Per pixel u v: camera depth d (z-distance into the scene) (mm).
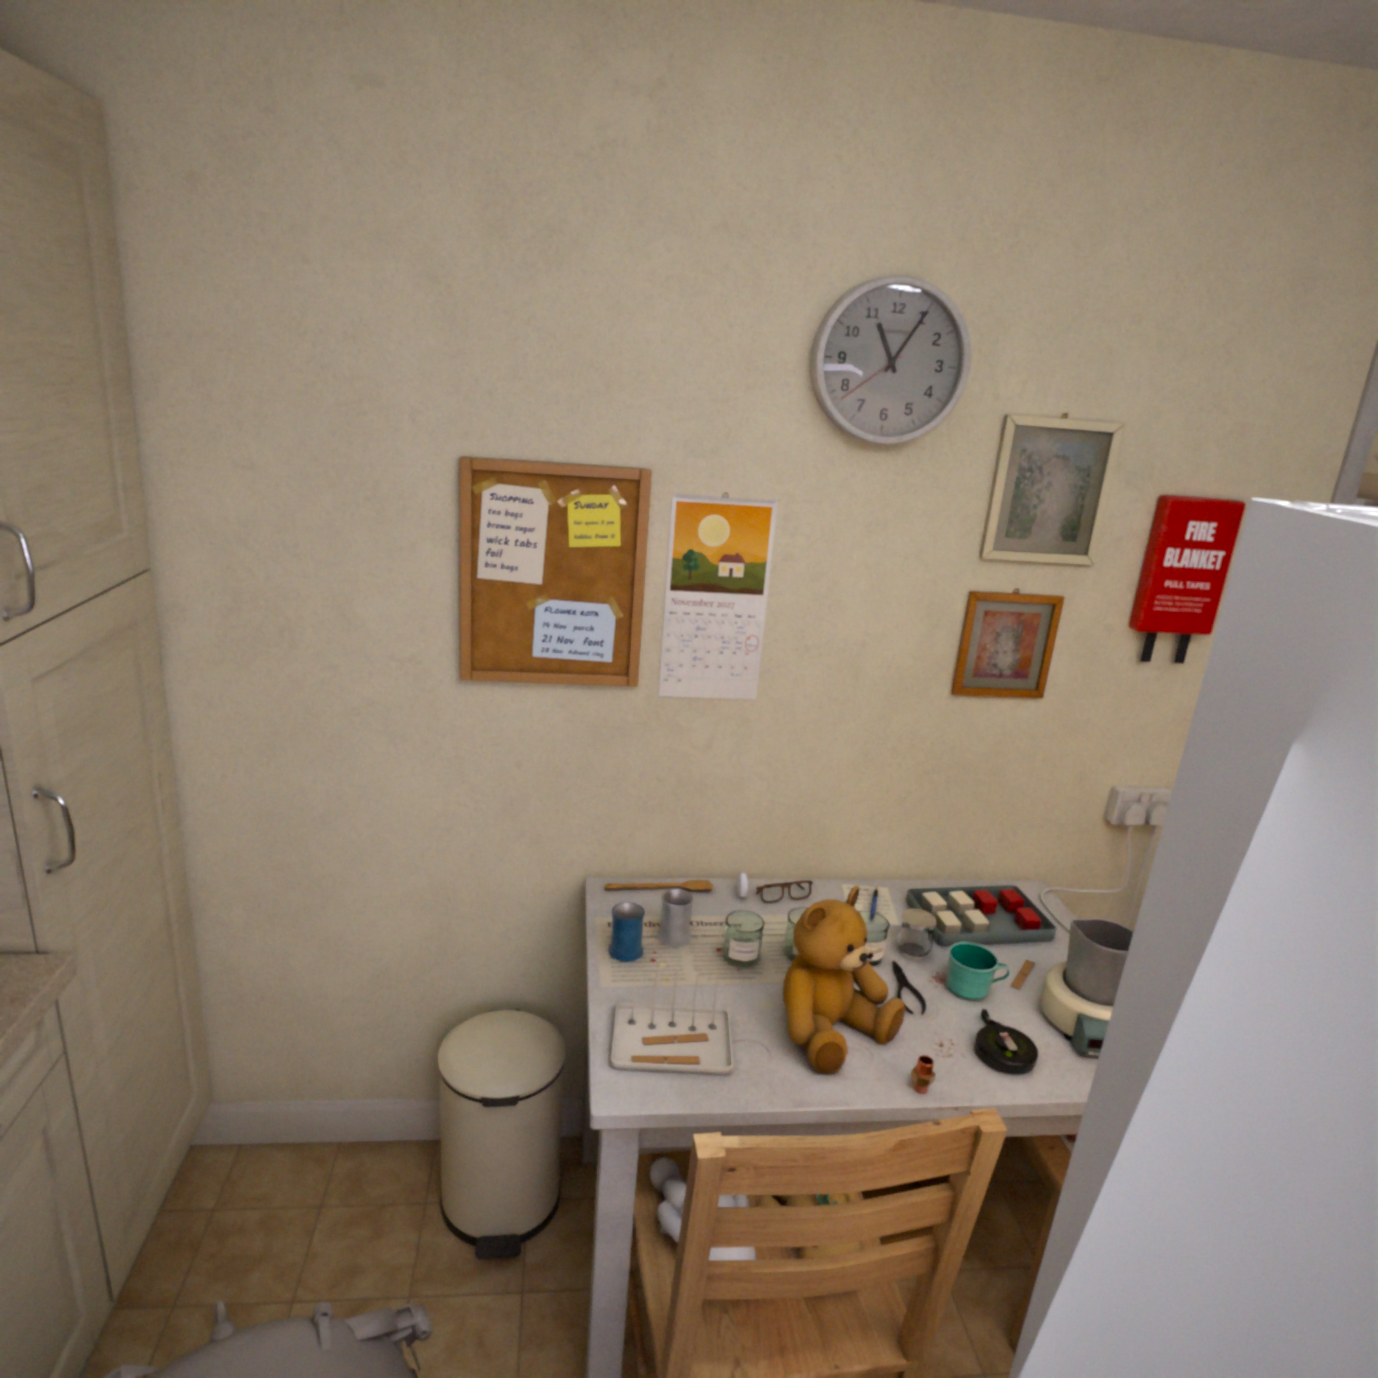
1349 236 1816
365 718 1919
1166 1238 670
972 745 2100
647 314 1721
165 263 1604
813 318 1756
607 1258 1555
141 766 1742
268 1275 1923
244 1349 1275
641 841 2087
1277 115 1727
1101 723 2119
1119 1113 731
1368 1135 509
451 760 1971
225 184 1575
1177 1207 660
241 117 1545
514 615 1866
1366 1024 513
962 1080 1557
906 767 2100
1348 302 1860
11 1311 1360
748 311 1739
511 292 1683
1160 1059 684
